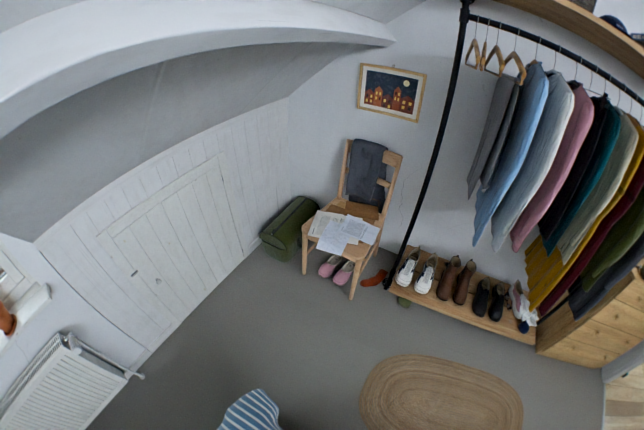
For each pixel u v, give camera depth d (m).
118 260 0.796
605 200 0.439
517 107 0.650
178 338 1.182
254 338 1.253
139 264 0.907
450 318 1.348
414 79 1.041
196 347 1.159
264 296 1.482
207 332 1.245
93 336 0.699
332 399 0.998
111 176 0.656
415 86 1.060
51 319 0.494
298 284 1.568
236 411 0.587
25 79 0.082
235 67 0.632
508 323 1.102
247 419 0.549
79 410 0.481
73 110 0.264
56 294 0.525
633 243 0.373
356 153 1.350
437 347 1.202
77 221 0.596
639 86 0.319
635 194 0.347
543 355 1.000
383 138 1.335
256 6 0.325
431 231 1.512
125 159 0.644
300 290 1.532
